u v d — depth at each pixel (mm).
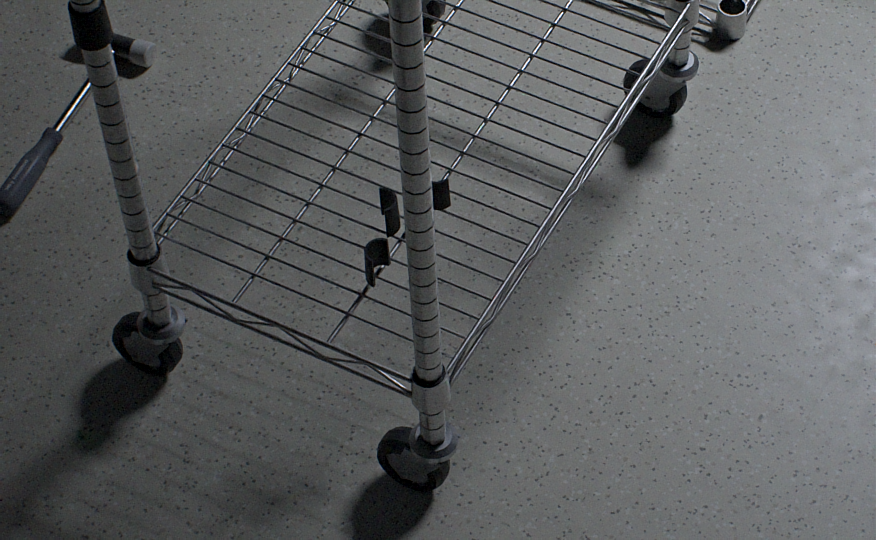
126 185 1961
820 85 2494
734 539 2116
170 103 2453
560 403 2211
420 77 1649
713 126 2451
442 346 2252
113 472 2147
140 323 2143
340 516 2121
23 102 2449
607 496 2143
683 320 2280
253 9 2549
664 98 2410
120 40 2475
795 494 2150
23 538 2098
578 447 2178
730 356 2253
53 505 2122
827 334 2273
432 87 2478
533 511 2130
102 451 2162
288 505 2128
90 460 2155
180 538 2102
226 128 2432
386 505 2131
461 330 2265
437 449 2057
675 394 2221
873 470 2169
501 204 2373
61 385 2210
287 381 2220
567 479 2154
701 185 2396
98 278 2296
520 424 2194
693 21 2314
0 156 2399
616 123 2451
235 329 2259
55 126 2401
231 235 2337
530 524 2121
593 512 2131
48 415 2187
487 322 2046
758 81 2496
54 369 2222
